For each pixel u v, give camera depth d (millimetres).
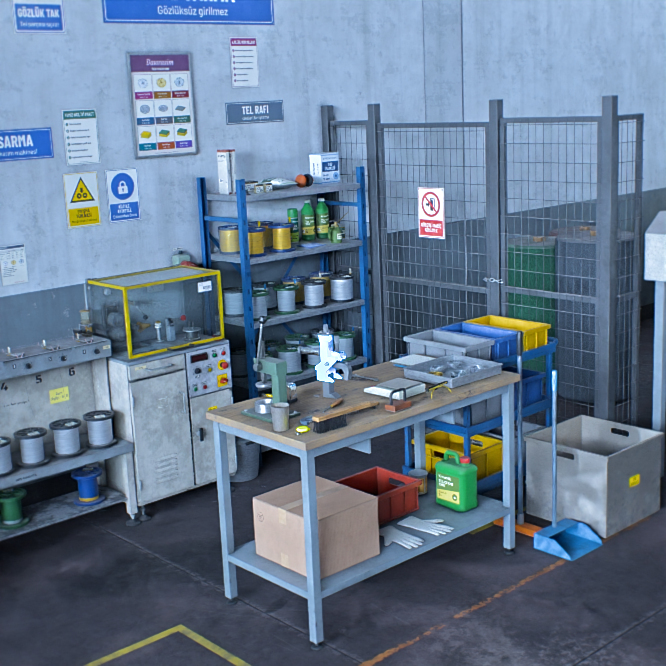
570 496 5305
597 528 5216
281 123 6741
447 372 4955
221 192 6306
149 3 5993
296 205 6913
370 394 4660
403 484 5360
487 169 6024
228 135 6479
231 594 4670
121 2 5876
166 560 5167
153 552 5266
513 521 5034
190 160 6319
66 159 5778
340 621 4492
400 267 7640
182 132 6249
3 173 5553
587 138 8946
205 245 6440
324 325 4582
